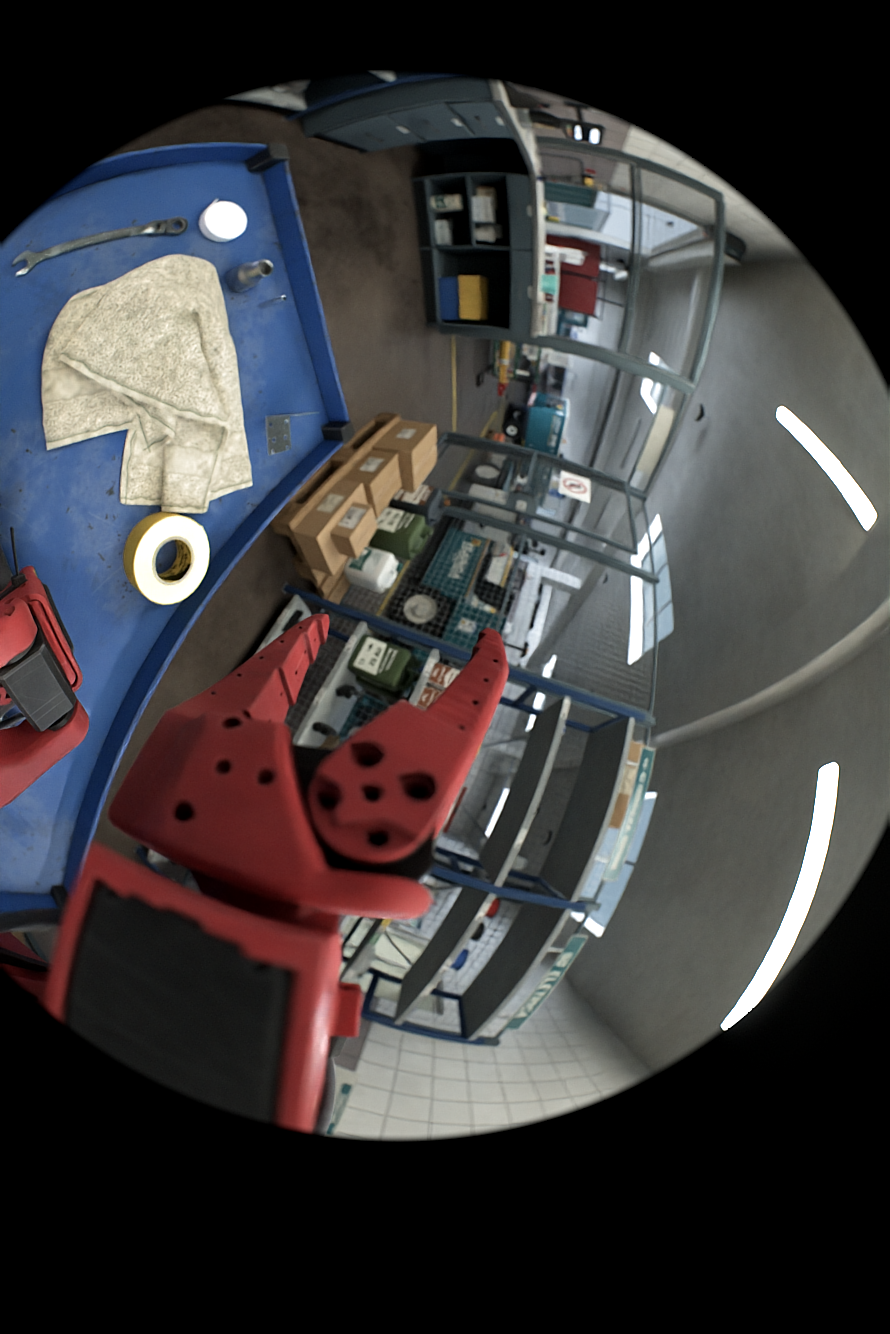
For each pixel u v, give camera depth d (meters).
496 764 9.594
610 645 4.840
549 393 10.714
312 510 1.429
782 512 1.055
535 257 1.014
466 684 0.081
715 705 1.424
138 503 0.198
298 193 0.412
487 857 1.078
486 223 0.987
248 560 1.350
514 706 1.587
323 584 1.781
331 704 1.418
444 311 1.737
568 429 11.698
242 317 0.194
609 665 4.586
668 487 3.536
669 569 3.248
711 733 1.565
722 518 2.038
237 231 0.107
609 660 4.661
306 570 1.658
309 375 0.319
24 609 0.050
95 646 0.192
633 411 5.499
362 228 0.810
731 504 1.856
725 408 1.717
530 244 0.935
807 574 0.783
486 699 0.076
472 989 0.670
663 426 1.814
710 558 2.247
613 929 1.190
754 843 0.549
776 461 1.037
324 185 0.436
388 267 1.171
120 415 0.145
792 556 0.957
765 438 1.126
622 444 6.425
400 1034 0.487
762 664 1.023
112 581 0.198
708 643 2.032
